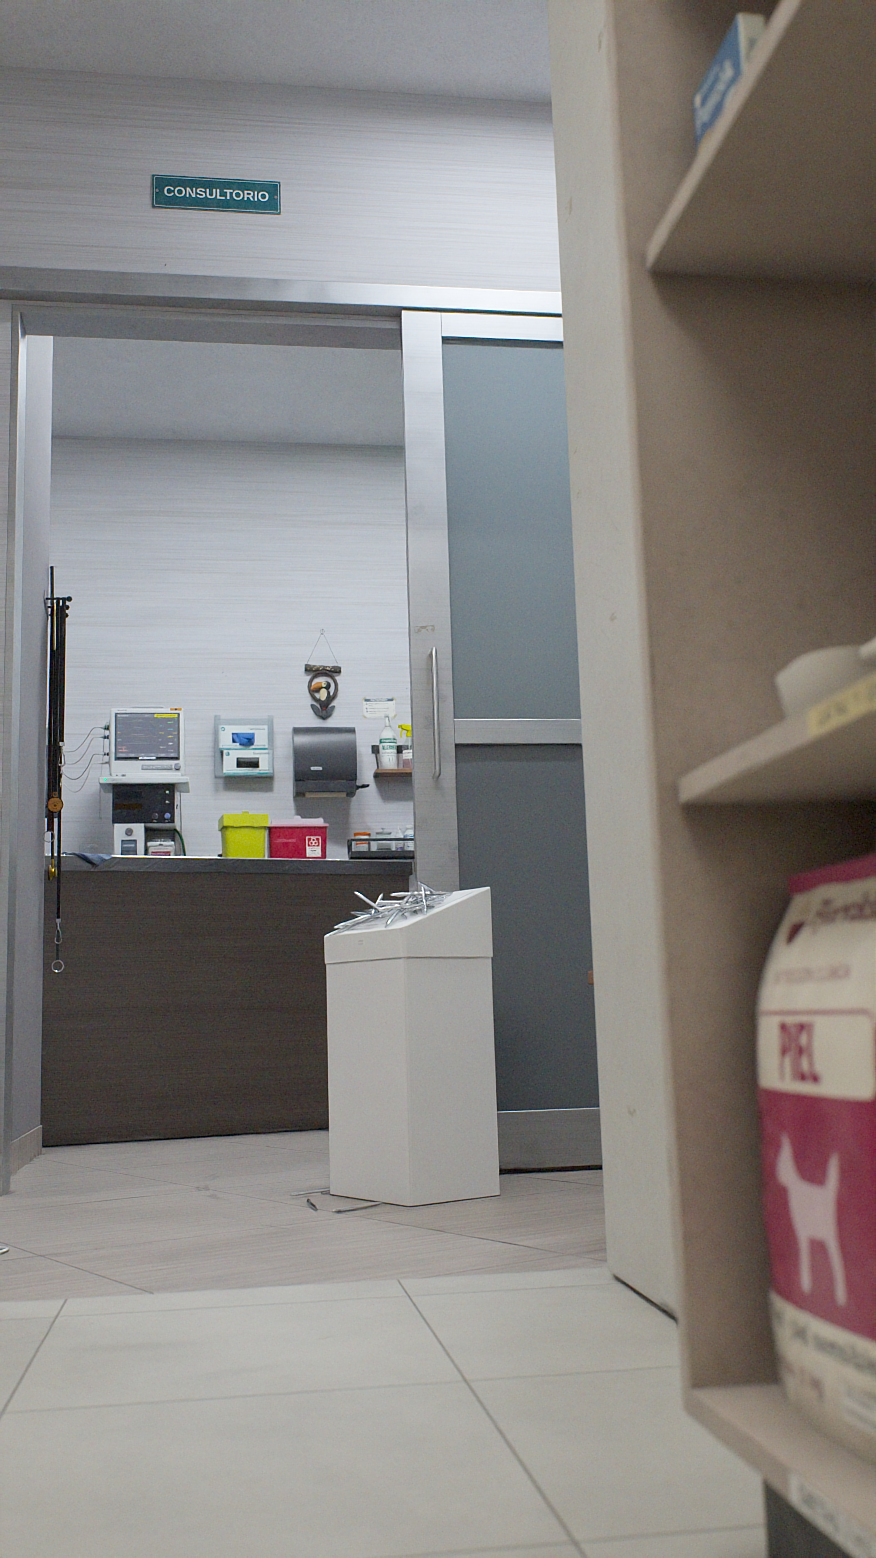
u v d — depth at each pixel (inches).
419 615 134.15
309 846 256.24
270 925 185.53
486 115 146.14
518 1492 42.62
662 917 38.20
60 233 137.24
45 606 169.05
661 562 39.86
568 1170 128.45
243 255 139.63
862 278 42.01
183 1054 178.28
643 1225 69.80
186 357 247.26
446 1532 39.51
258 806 271.75
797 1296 33.00
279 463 283.95
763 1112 35.66
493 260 143.49
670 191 41.90
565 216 84.93
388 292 138.87
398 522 285.52
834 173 36.65
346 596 281.33
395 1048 109.86
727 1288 36.72
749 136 34.98
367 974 113.75
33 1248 92.47
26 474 153.64
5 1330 67.64
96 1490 43.97
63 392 259.46
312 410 270.33
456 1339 62.95
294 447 284.98
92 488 277.49
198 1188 123.13
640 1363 57.70
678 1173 37.04
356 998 114.77
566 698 135.48
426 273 142.17
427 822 130.91
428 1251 86.64
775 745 31.86
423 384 138.16
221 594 277.69
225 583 278.18
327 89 144.00
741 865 38.71
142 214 138.81
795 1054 33.18
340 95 144.10
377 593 282.37
